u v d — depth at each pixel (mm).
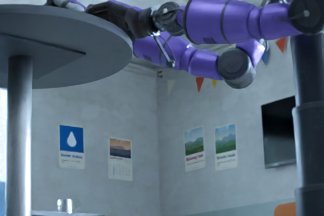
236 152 6397
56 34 1846
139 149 7106
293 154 5772
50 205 6267
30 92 1969
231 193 6371
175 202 6945
